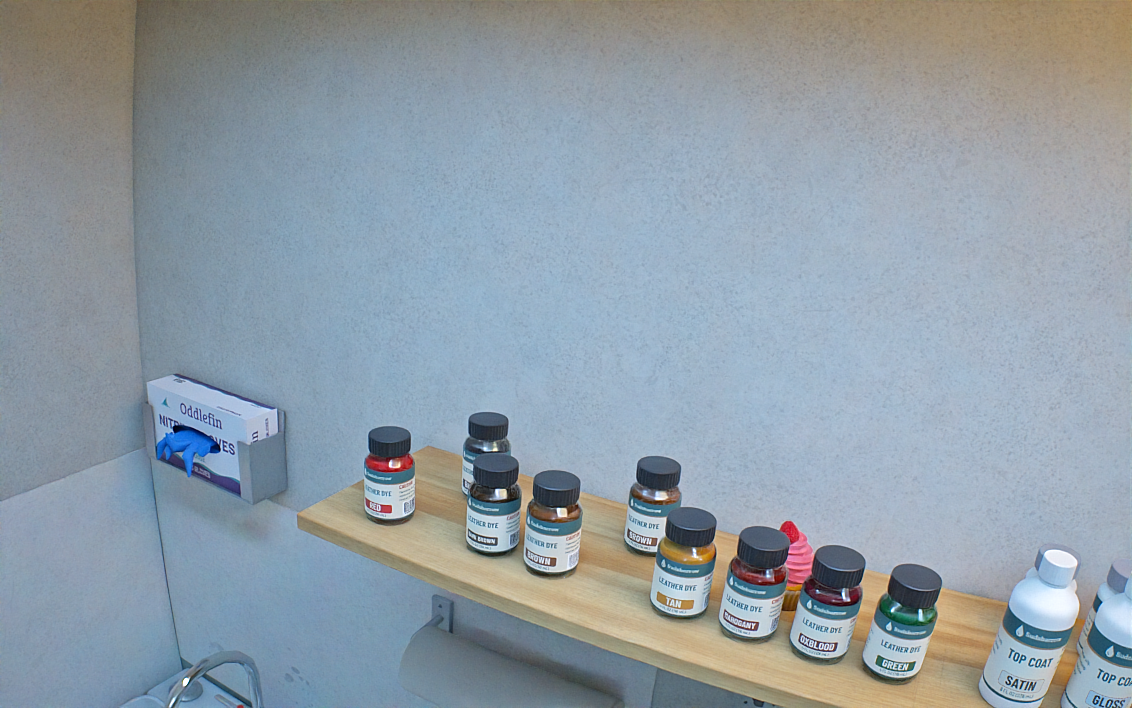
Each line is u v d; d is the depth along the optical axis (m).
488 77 0.896
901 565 0.633
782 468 0.833
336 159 1.023
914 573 0.621
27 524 1.158
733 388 0.840
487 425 0.877
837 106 0.729
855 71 0.713
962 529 0.753
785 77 0.745
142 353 1.323
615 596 0.743
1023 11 0.625
